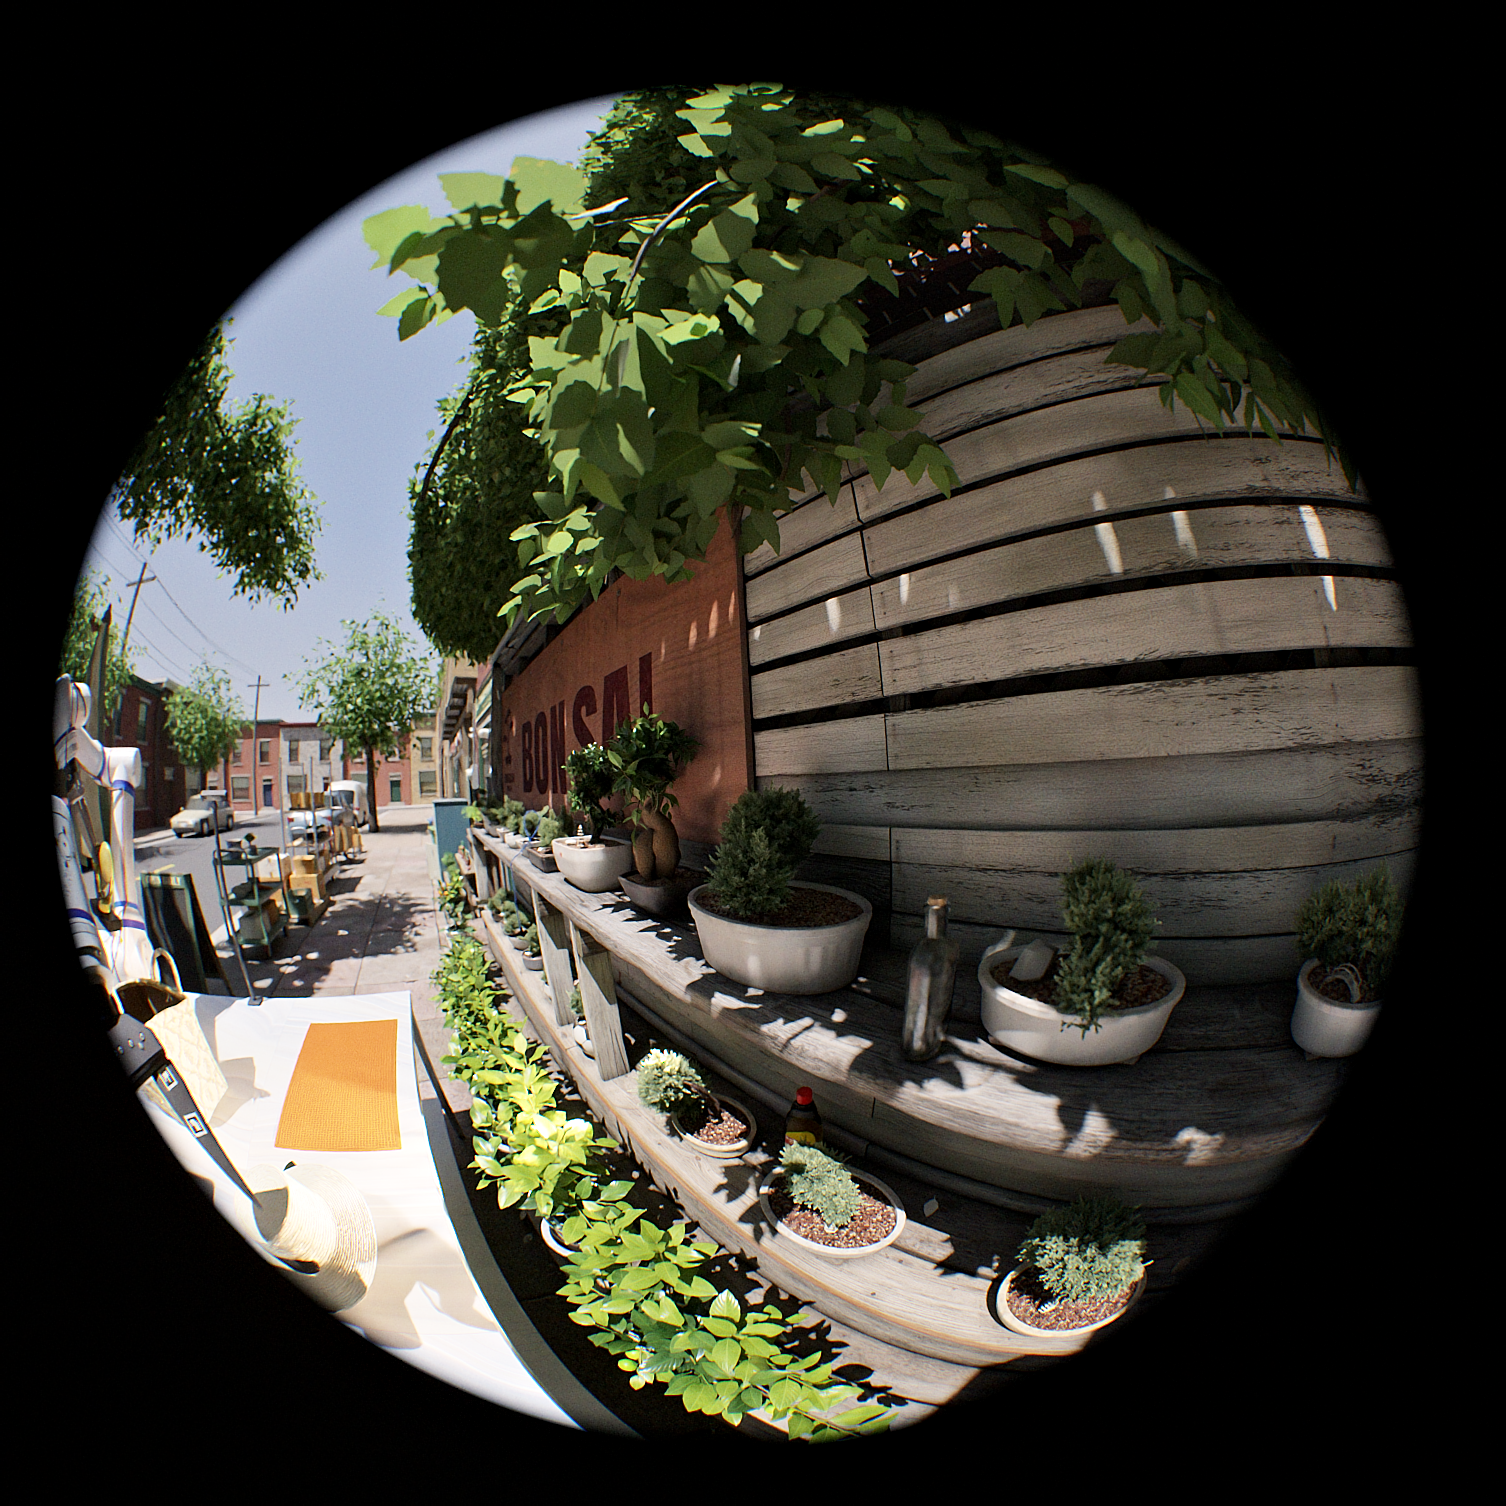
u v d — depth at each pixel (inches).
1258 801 9.26
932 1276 10.31
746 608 38.45
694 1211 26.46
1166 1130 4.38
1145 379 8.54
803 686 30.50
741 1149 26.16
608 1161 35.60
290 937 89.45
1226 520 8.20
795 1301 15.02
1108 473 13.00
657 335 8.05
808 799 31.40
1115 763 15.85
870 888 26.66
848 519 26.52
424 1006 76.79
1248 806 9.77
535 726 82.02
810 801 31.26
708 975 23.11
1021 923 18.99
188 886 32.60
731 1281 18.15
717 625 36.45
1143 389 8.95
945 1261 11.37
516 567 71.96
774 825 23.41
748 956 21.03
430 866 186.14
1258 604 7.93
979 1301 6.42
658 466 10.93
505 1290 11.27
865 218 6.24
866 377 15.45
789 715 37.83
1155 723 13.58
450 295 3.34
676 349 9.91
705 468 11.23
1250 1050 4.29
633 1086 36.55
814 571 29.14
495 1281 12.01
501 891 91.15
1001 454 17.57
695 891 27.45
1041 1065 10.63
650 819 34.20
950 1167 19.78
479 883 106.04
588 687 58.94
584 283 11.22
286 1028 22.22
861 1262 13.31
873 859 26.56
